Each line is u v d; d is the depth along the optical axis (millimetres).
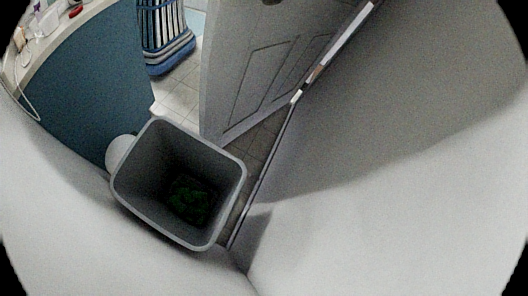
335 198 292
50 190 105
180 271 242
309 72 993
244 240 656
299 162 575
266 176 935
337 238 227
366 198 218
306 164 509
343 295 145
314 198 362
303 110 932
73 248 78
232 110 697
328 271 198
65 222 97
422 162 147
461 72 99
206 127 623
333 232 244
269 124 1229
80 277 55
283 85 880
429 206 114
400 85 239
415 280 81
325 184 351
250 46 399
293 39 508
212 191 944
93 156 540
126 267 138
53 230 64
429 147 143
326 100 633
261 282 336
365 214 203
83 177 297
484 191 52
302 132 729
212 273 326
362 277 142
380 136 251
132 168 440
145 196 583
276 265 333
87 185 280
